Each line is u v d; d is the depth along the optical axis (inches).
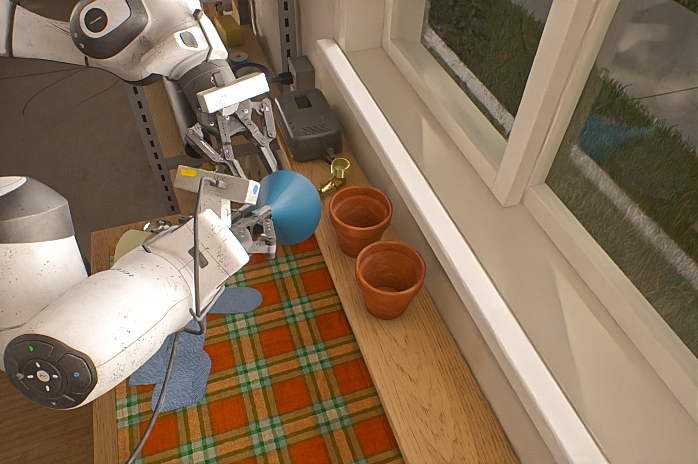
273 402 36.96
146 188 102.25
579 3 18.26
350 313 29.36
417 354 27.74
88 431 40.42
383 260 29.26
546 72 20.55
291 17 45.63
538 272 23.30
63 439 39.92
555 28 19.50
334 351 39.91
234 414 36.25
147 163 107.33
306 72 45.05
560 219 23.76
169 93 53.03
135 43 27.55
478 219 25.43
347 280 30.93
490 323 21.37
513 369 20.10
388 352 27.76
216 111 25.97
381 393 26.20
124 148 110.35
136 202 99.51
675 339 19.60
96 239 46.71
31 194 16.60
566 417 18.74
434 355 27.73
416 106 31.86
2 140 110.73
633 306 20.57
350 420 36.27
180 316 18.51
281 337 40.57
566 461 17.88
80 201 99.15
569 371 20.00
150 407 36.35
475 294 22.34
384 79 33.83
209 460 34.08
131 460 16.20
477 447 24.49
